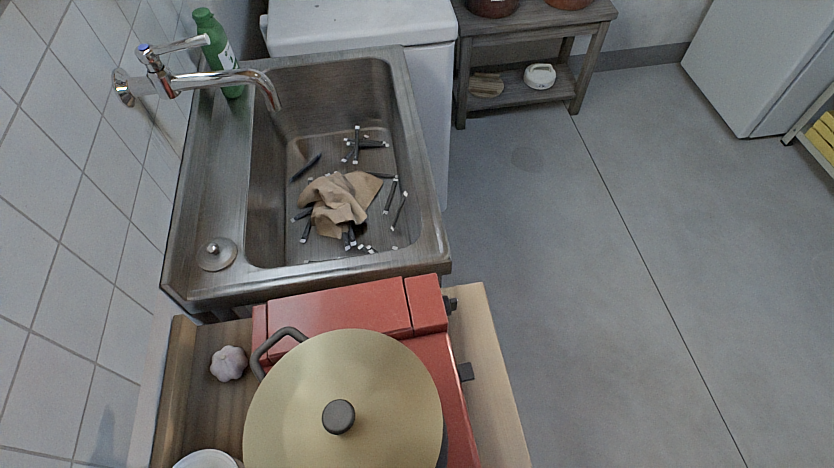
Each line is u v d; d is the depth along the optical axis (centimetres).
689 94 223.3
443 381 62.3
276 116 113.2
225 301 74.4
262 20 118.8
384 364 49.2
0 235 40.7
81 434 47.1
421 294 67.3
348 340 51.2
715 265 169.9
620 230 179.2
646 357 150.9
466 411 60.4
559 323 158.0
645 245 175.2
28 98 46.5
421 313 65.6
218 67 92.3
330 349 50.4
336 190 103.4
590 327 157.0
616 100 221.6
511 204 187.1
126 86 63.6
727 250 173.5
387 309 65.5
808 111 189.6
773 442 136.1
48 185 47.5
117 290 56.7
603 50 223.4
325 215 98.7
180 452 63.3
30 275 43.4
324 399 46.8
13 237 42.1
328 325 64.2
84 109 55.3
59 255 47.6
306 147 119.9
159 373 64.6
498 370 69.6
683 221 181.2
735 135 207.3
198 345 72.5
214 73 65.1
